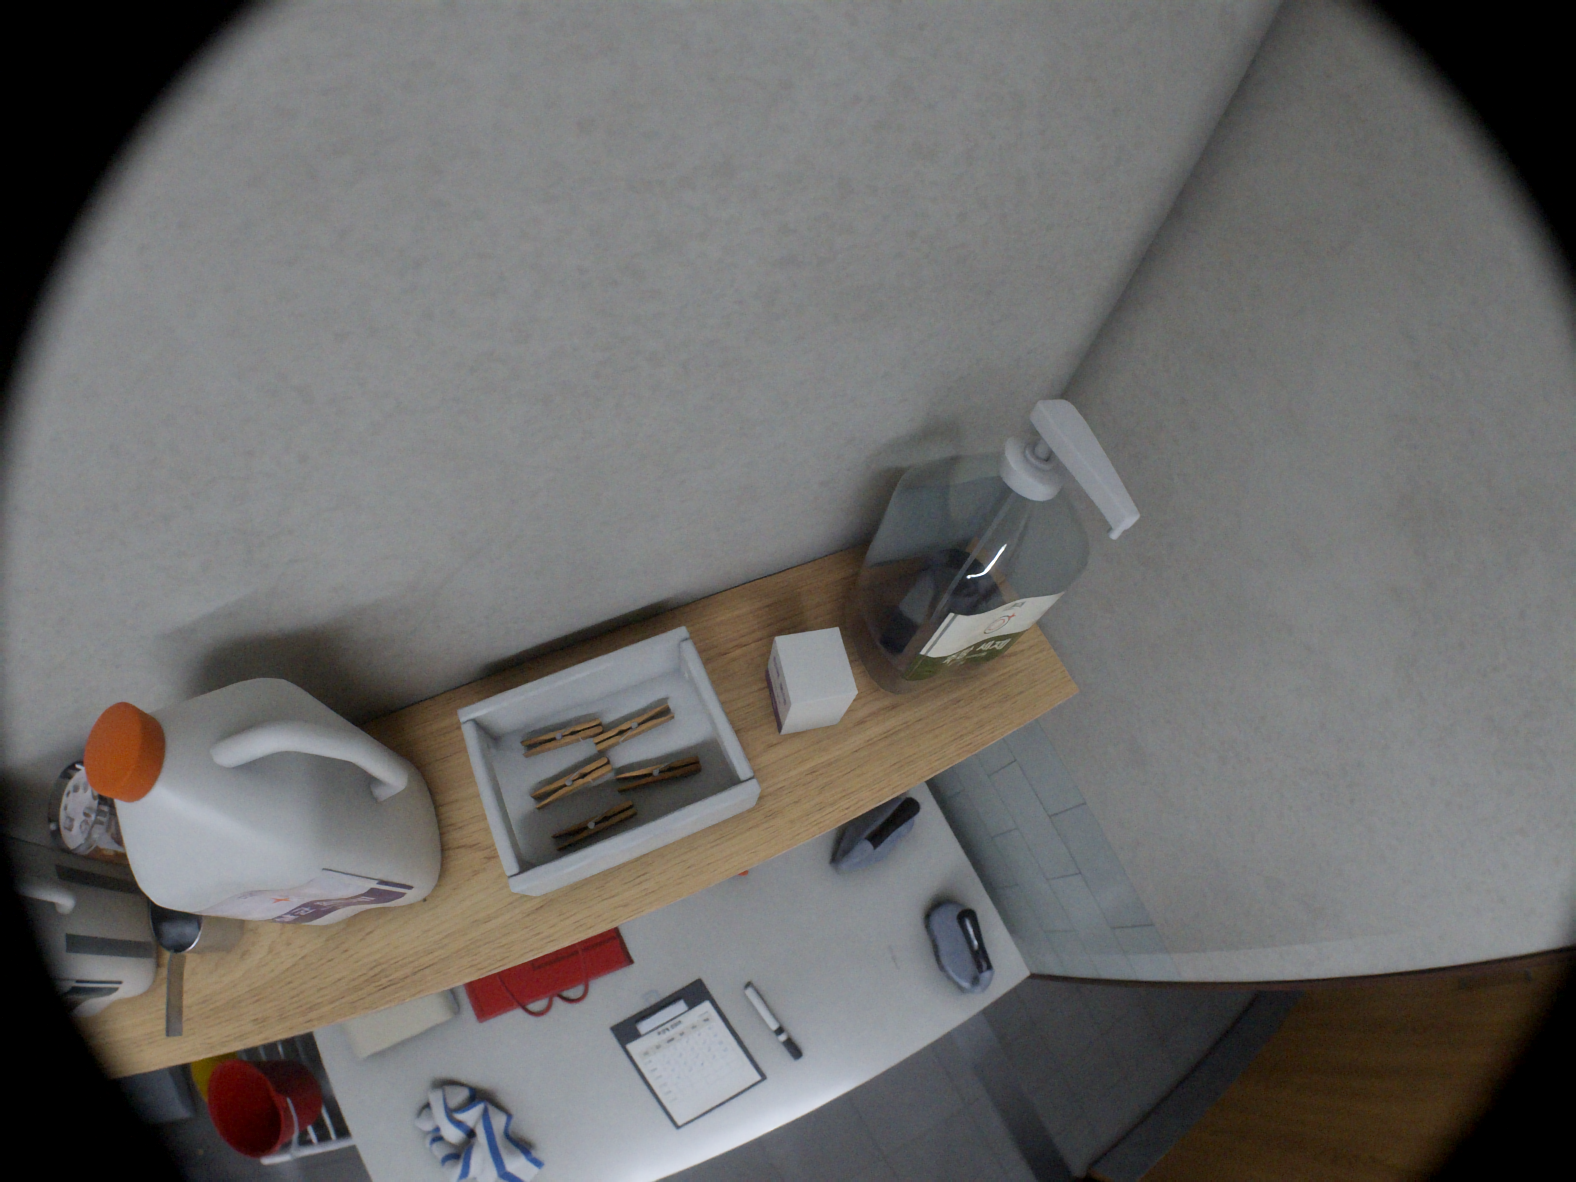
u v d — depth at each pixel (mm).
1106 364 492
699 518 466
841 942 870
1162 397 452
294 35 93
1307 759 418
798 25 176
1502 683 244
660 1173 646
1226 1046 1539
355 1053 614
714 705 455
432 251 195
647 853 456
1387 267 239
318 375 208
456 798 445
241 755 214
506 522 361
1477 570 249
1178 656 532
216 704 226
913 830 977
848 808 503
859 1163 1329
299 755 254
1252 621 442
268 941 343
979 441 567
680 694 514
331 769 277
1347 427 312
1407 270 227
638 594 517
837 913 892
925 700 565
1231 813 512
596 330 277
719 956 831
